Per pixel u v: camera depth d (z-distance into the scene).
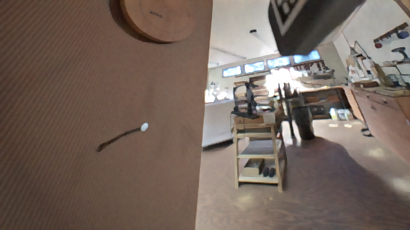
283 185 1.499
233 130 1.893
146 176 0.168
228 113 3.100
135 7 0.198
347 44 3.558
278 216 1.163
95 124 0.141
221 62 5.663
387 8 1.795
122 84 0.170
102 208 0.131
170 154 0.200
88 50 0.151
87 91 0.142
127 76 0.177
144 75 0.196
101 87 0.152
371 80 2.267
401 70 1.867
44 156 0.111
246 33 3.008
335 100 3.676
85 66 0.145
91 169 0.131
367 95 1.927
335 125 2.968
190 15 0.307
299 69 4.873
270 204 1.290
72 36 0.142
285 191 1.414
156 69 0.215
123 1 0.187
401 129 1.350
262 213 1.213
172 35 0.244
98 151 0.138
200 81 0.296
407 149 1.347
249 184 1.597
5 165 0.097
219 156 2.398
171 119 0.215
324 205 1.196
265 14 2.315
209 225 1.180
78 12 0.151
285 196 1.352
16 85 0.108
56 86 0.125
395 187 1.260
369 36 2.414
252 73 5.470
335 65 4.499
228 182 1.689
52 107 0.120
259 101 4.661
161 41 0.225
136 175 0.160
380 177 1.400
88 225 0.121
